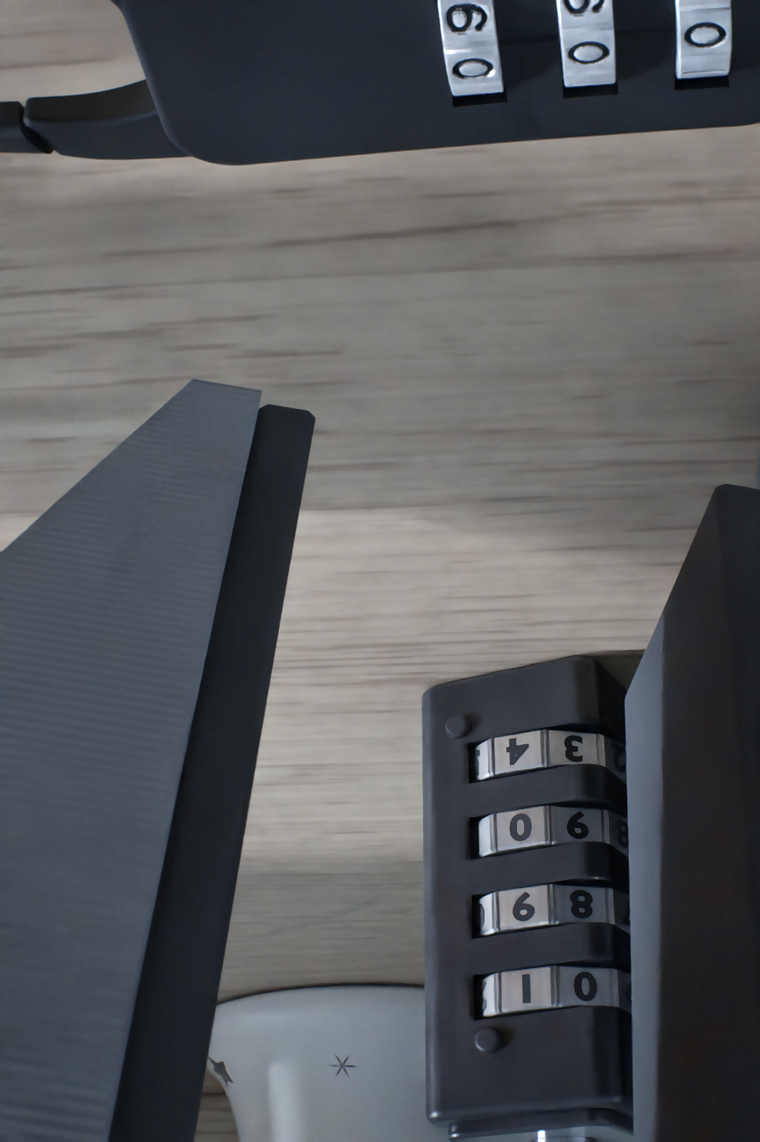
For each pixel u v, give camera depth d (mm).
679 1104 53
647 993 60
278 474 60
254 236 143
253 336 155
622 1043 189
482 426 168
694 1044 53
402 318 153
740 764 55
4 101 129
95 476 57
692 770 60
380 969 336
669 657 67
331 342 156
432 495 180
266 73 111
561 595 199
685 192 138
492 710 213
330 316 153
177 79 111
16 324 153
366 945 321
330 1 105
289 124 115
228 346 157
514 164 135
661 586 197
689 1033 54
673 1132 53
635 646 211
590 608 202
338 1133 340
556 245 144
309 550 190
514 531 186
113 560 53
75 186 137
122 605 51
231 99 113
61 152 120
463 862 206
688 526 185
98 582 52
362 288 149
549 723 209
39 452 172
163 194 138
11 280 148
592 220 141
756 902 50
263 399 164
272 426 62
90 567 53
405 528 186
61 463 174
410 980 343
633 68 110
